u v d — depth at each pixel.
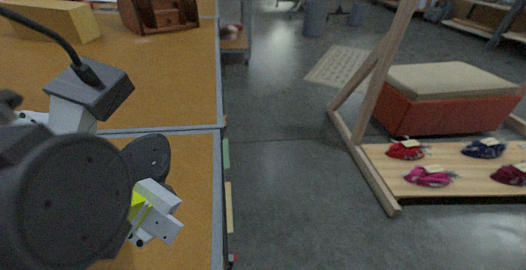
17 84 0.835
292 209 1.568
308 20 4.289
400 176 1.694
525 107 2.684
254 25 4.928
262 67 3.338
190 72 0.981
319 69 3.335
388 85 2.166
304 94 2.781
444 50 4.004
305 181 1.756
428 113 2.012
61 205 0.110
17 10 1.072
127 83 0.223
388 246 1.420
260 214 1.530
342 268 1.312
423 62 3.610
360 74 1.847
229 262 1.230
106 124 0.691
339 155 1.991
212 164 0.584
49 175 0.106
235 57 3.578
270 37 4.376
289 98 2.697
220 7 5.979
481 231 1.536
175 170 0.565
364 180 1.792
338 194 1.680
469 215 1.617
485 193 1.622
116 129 0.676
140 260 0.412
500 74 3.315
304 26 4.411
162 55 1.100
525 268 1.389
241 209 1.552
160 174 0.305
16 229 0.094
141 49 1.140
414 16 5.723
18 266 0.096
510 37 3.717
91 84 0.205
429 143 1.989
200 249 0.427
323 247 1.390
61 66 0.955
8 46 1.064
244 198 1.618
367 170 1.780
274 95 2.738
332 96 2.766
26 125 0.108
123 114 0.732
